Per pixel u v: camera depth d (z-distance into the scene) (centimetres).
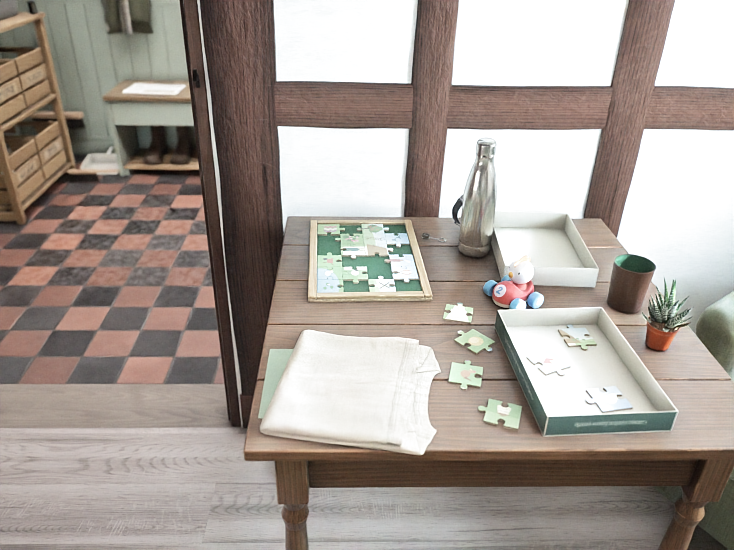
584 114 146.3
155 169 378.4
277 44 137.2
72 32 362.0
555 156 151.7
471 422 92.7
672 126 148.2
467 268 132.5
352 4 133.5
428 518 165.8
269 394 97.0
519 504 170.3
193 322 241.1
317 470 96.4
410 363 102.5
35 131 390.4
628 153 151.3
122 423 193.5
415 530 162.5
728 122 148.1
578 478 98.7
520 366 99.8
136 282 265.5
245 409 188.8
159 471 177.6
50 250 288.2
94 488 171.9
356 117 145.3
